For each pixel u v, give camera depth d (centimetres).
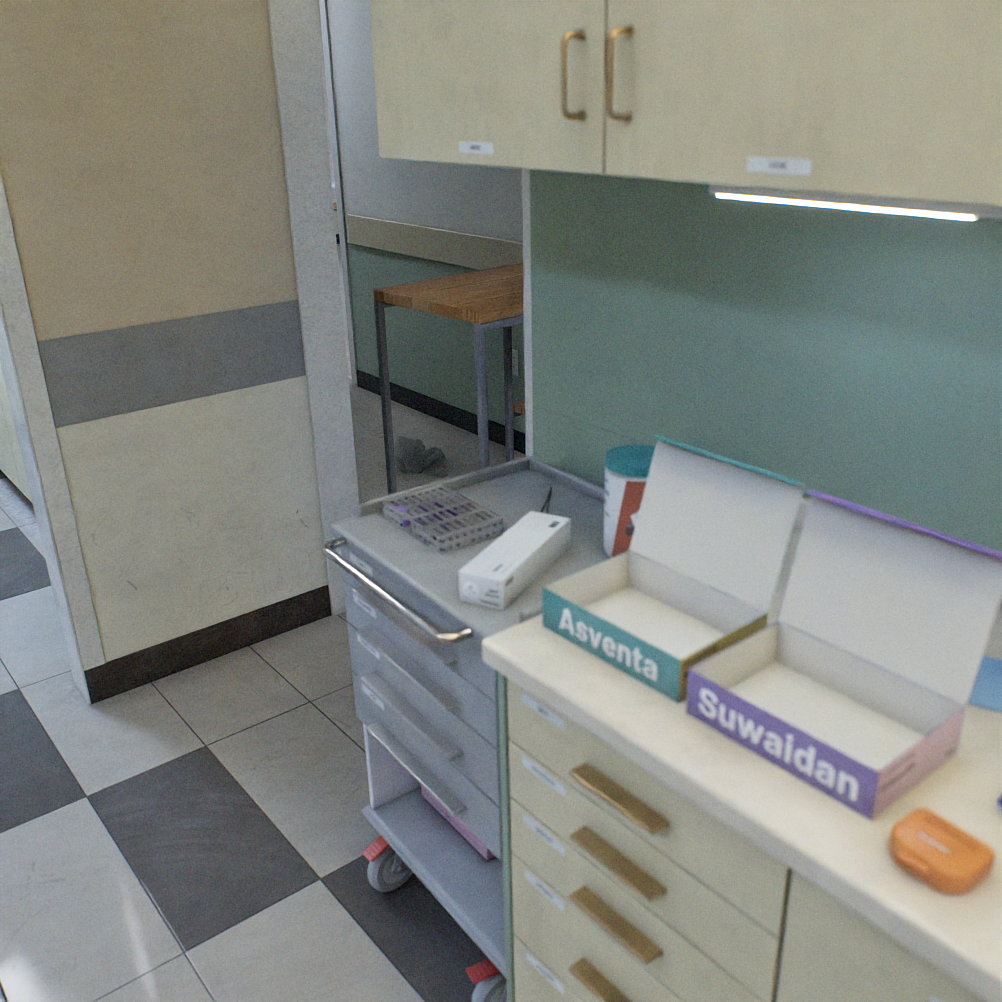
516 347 437.5
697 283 164.4
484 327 278.5
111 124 235.3
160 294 254.6
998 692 116.2
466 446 464.0
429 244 465.7
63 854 221.9
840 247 142.0
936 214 105.7
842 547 114.8
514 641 129.8
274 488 292.6
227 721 267.1
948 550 105.4
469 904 181.1
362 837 224.9
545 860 136.9
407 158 162.2
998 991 80.9
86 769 249.5
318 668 290.4
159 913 205.6
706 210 159.0
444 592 154.3
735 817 100.5
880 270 138.1
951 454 137.1
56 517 254.2
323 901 207.5
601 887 127.6
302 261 275.0
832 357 147.9
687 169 118.0
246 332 272.2
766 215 150.4
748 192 123.0
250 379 277.1
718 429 169.3
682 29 113.3
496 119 142.4
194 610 287.9
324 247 278.0
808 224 145.1
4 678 289.0
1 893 211.5
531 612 143.8
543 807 133.6
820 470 155.0
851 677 114.9
